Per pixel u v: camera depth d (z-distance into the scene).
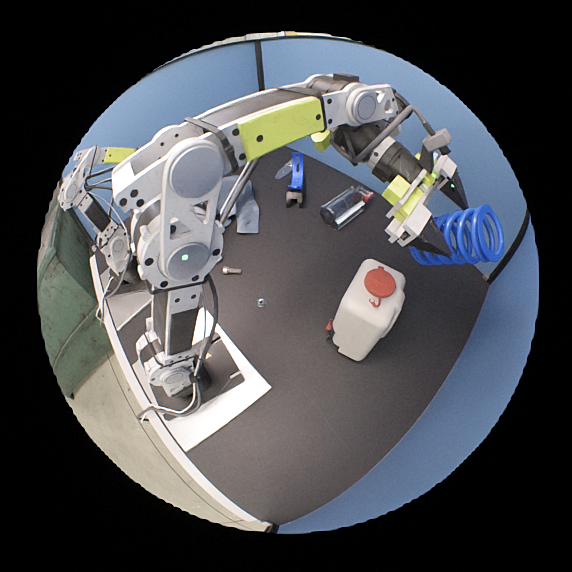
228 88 0.693
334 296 0.574
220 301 0.580
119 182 0.139
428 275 0.592
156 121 0.606
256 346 0.519
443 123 0.403
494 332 0.338
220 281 0.609
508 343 0.243
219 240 0.226
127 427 0.976
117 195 0.126
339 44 0.380
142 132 0.597
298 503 0.323
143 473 0.798
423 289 0.571
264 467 0.377
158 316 0.288
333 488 0.341
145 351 0.315
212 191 0.174
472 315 0.519
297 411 0.442
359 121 0.205
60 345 0.770
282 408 0.446
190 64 0.478
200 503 0.742
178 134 0.171
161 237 0.172
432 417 0.348
